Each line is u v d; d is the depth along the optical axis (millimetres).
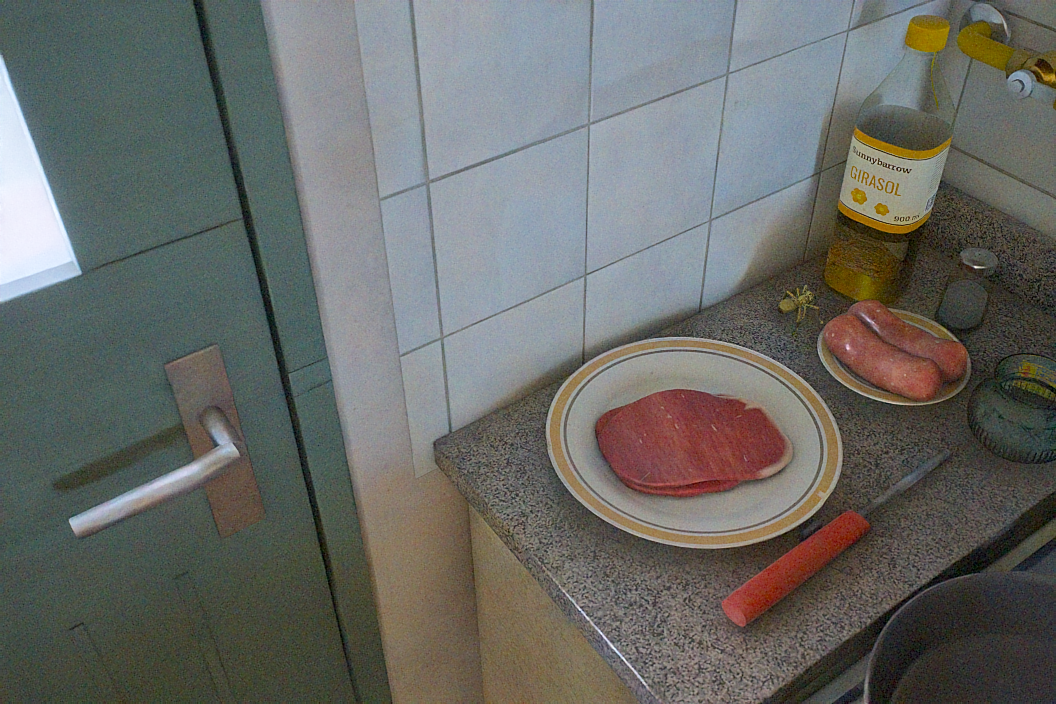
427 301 835
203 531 837
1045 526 885
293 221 716
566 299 934
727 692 739
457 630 1133
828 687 773
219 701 967
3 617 768
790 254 1108
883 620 795
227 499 828
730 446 891
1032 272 1047
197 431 773
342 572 956
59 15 566
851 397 966
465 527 1037
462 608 1115
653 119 872
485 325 890
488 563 1025
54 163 608
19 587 761
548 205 855
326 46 664
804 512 833
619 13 788
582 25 773
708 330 1043
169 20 602
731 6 853
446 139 757
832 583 808
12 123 600
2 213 625
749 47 893
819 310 1045
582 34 778
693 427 910
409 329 840
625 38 805
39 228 643
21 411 684
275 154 680
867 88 1025
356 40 674
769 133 974
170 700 926
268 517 872
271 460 838
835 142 1044
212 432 750
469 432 939
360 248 768
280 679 1003
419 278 816
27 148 612
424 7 687
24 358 664
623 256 947
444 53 716
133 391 726
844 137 1048
